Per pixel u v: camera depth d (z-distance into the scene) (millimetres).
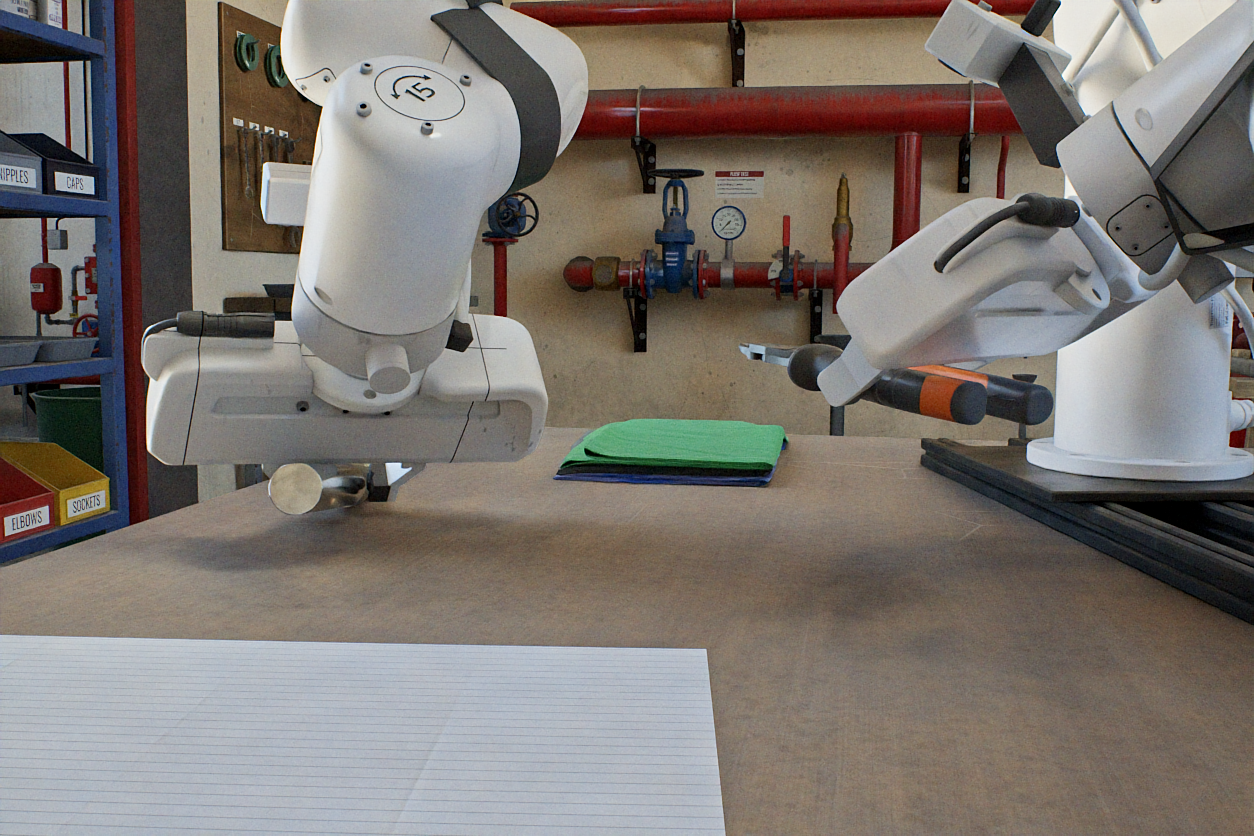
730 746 351
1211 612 498
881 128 5197
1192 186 475
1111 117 497
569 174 5749
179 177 3471
